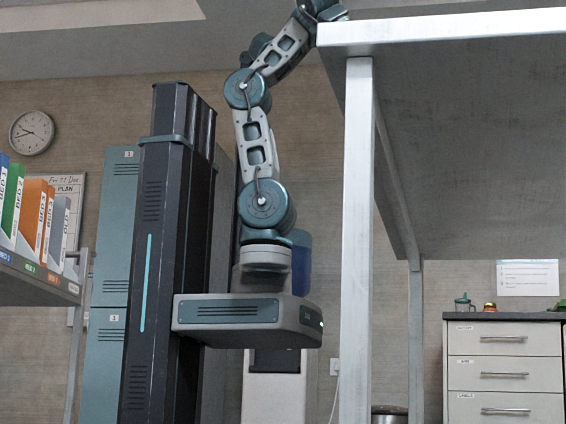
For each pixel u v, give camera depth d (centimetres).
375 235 474.6
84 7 480.3
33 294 269.4
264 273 184.7
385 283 466.5
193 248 209.6
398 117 158.3
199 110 218.3
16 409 490.0
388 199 188.7
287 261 184.2
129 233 454.9
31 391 491.0
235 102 193.2
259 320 189.0
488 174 186.0
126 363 194.1
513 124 159.2
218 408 456.5
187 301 195.4
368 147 131.4
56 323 498.9
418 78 142.4
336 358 460.1
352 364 123.2
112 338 441.4
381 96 149.8
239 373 469.6
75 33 484.2
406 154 176.4
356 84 134.5
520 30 127.1
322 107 501.0
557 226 221.8
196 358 208.3
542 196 198.9
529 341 387.4
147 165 206.0
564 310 388.6
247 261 182.8
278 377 427.1
